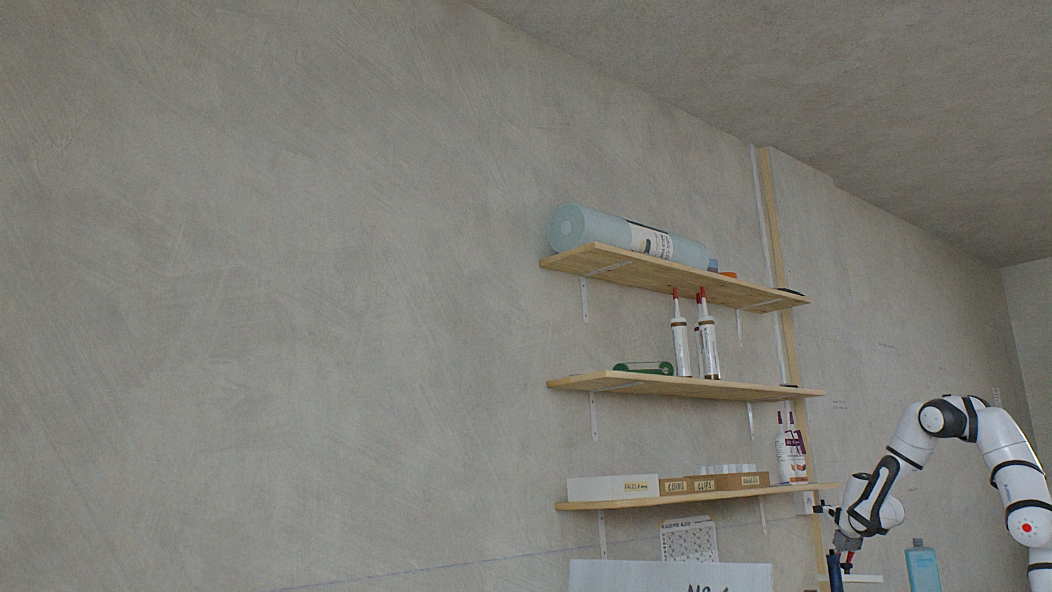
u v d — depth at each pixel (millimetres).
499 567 1889
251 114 1675
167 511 1392
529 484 2014
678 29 2424
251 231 1618
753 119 3067
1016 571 4534
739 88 2815
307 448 1605
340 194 1792
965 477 4268
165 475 1403
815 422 3078
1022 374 5489
